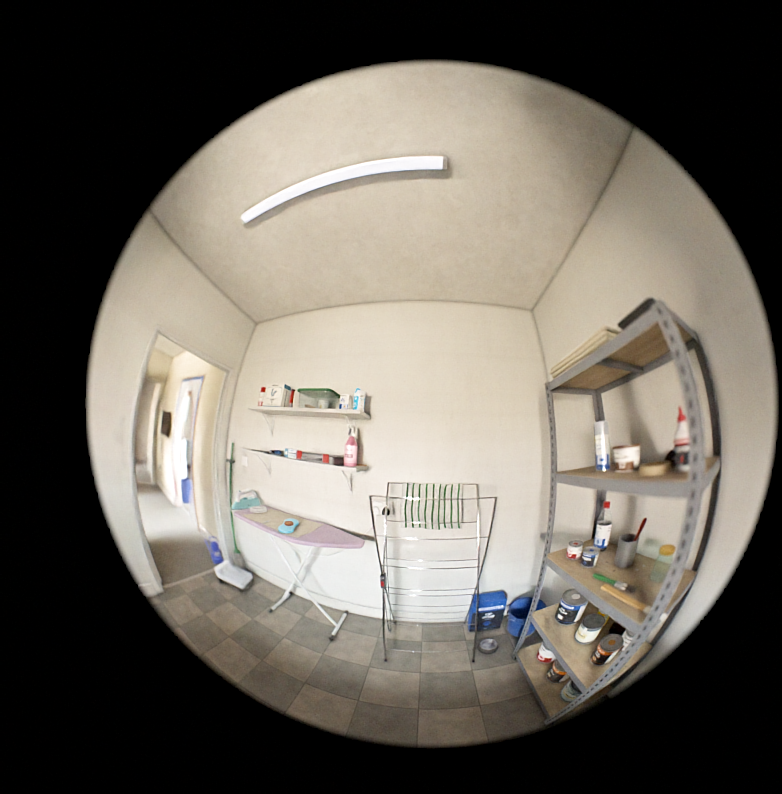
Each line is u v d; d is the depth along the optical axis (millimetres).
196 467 1099
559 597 698
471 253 1022
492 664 394
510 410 1300
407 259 1088
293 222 634
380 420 1277
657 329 283
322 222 704
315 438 1240
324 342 1423
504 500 1155
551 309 1210
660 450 398
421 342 1417
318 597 896
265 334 1467
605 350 442
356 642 565
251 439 1219
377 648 548
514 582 986
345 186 511
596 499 733
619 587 232
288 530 787
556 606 524
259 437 1227
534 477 1189
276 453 1133
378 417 1282
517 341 1433
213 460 1014
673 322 183
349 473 1190
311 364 1376
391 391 1325
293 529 824
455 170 472
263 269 899
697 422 137
